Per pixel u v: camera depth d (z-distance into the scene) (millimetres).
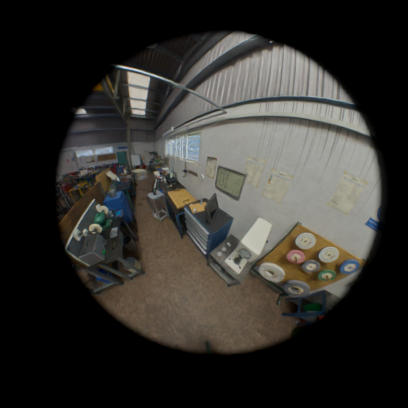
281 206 687
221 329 390
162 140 3238
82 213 366
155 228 1697
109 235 565
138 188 3137
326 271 307
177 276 969
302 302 410
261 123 610
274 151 619
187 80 1279
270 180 714
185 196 1646
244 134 764
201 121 1150
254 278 1068
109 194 906
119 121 3032
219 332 354
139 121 4065
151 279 793
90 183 2178
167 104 2532
